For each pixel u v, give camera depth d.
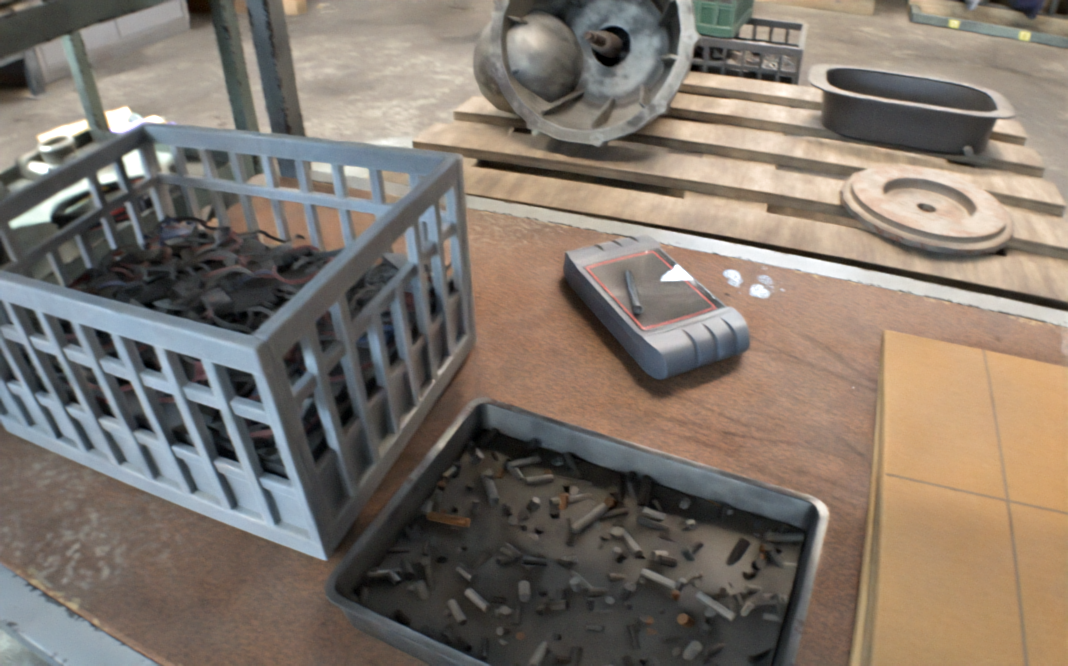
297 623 0.501
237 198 1.237
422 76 2.168
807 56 2.356
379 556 0.522
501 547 0.533
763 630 0.469
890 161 1.276
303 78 2.200
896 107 1.272
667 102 1.176
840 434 0.652
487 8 2.949
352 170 1.601
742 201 1.185
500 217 1.006
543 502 0.569
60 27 0.807
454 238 0.672
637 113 1.199
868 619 0.477
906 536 0.525
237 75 1.117
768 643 0.461
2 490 0.594
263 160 0.711
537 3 1.310
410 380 0.632
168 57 2.529
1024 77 2.270
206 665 0.469
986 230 0.997
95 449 0.601
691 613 0.483
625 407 0.690
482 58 1.324
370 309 0.549
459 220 0.666
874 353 0.749
